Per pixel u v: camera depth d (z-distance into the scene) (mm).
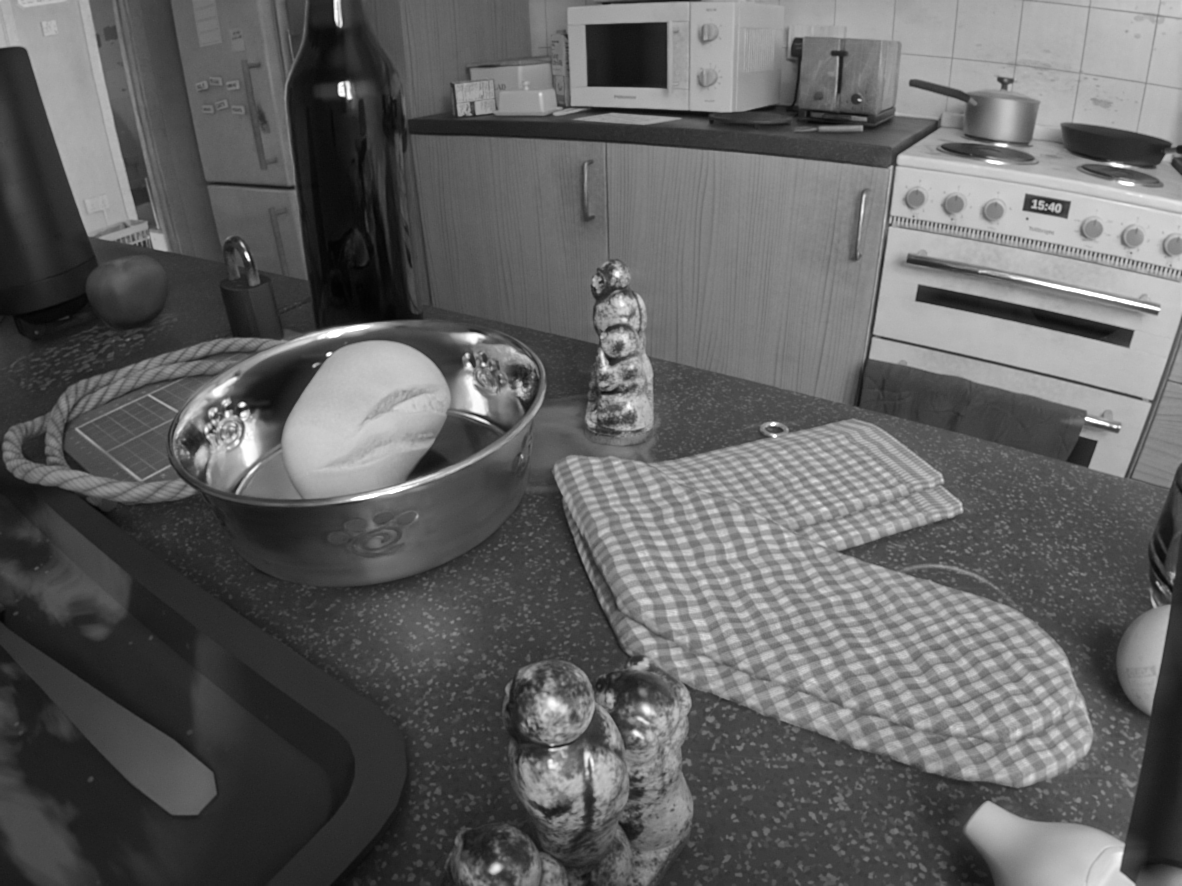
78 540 271
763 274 1457
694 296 1573
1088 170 1112
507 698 135
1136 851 84
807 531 283
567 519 293
